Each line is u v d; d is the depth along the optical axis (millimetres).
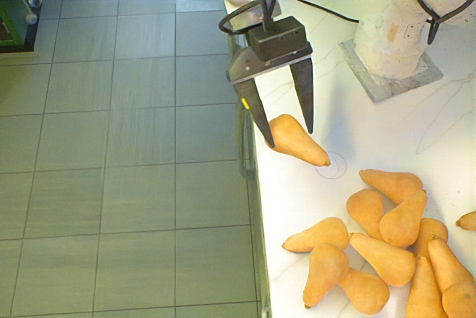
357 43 1093
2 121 2166
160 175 2022
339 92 1078
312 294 819
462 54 1129
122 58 2342
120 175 2024
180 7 2510
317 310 844
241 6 662
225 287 1786
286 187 963
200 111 2181
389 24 988
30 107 2203
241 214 1930
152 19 2469
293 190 959
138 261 1839
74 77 2287
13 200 1972
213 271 1817
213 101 2208
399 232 817
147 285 1793
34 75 2295
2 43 2240
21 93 2243
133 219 1925
